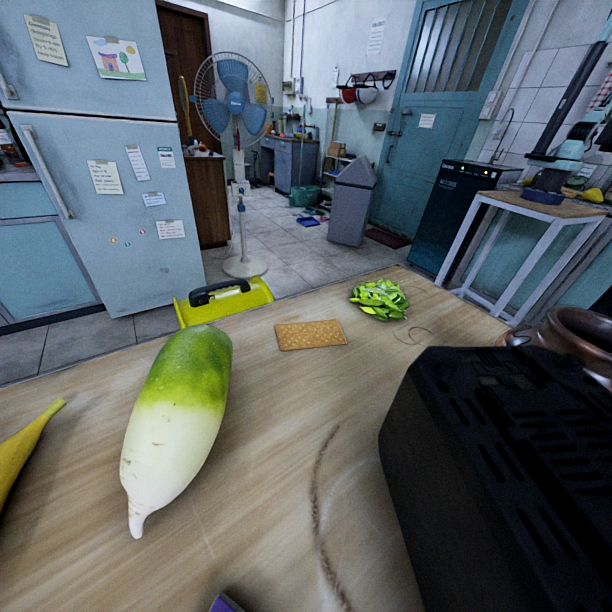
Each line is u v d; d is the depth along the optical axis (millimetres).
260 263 2087
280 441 298
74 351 1259
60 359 1214
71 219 1061
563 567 110
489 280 1783
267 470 272
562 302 1487
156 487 210
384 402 352
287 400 342
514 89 1813
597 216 1137
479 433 156
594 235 1283
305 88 3637
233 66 1314
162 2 2898
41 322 1366
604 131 436
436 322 511
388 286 558
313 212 3462
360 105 2939
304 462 282
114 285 1294
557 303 1507
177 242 1354
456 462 153
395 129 2662
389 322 498
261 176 4649
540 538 118
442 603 171
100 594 195
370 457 291
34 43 786
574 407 174
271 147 3979
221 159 1964
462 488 148
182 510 239
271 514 242
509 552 119
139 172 1101
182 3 2994
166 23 3062
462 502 148
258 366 384
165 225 1275
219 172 2011
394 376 390
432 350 213
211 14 3177
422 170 2540
